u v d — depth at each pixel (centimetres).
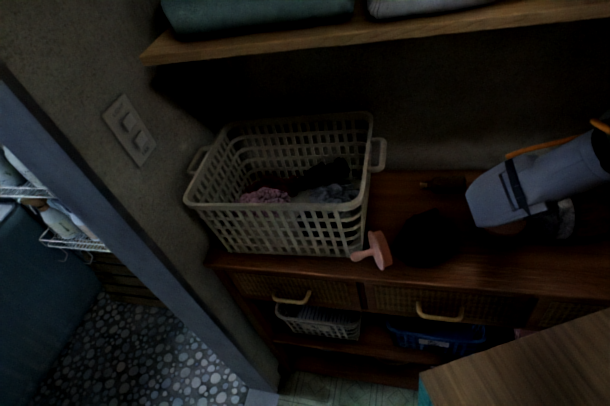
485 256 76.3
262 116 96.0
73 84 57.5
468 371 59.4
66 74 56.3
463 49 72.4
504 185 53.4
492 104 79.5
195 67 87.4
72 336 182.5
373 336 119.2
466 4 47.5
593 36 65.8
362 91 84.1
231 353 116.2
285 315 122.3
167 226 79.5
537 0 46.4
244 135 96.8
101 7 62.0
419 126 87.7
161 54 61.2
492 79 75.5
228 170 94.5
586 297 66.8
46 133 54.0
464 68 75.1
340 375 138.7
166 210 79.1
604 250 71.8
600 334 59.0
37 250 164.4
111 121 63.7
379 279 78.0
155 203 75.8
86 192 63.7
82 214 69.9
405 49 74.9
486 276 73.3
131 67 68.6
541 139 83.1
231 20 56.1
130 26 68.1
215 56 59.1
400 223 86.5
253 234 81.5
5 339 152.8
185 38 61.6
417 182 94.0
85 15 59.2
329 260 83.7
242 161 110.4
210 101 93.8
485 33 69.4
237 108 95.9
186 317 100.3
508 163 52.2
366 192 80.4
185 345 166.4
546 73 72.3
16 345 157.0
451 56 73.9
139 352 168.6
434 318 79.6
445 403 57.1
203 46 59.4
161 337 171.6
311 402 139.2
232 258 90.1
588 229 67.1
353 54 78.1
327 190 87.6
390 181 96.2
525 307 76.5
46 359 170.6
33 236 162.6
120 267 171.6
